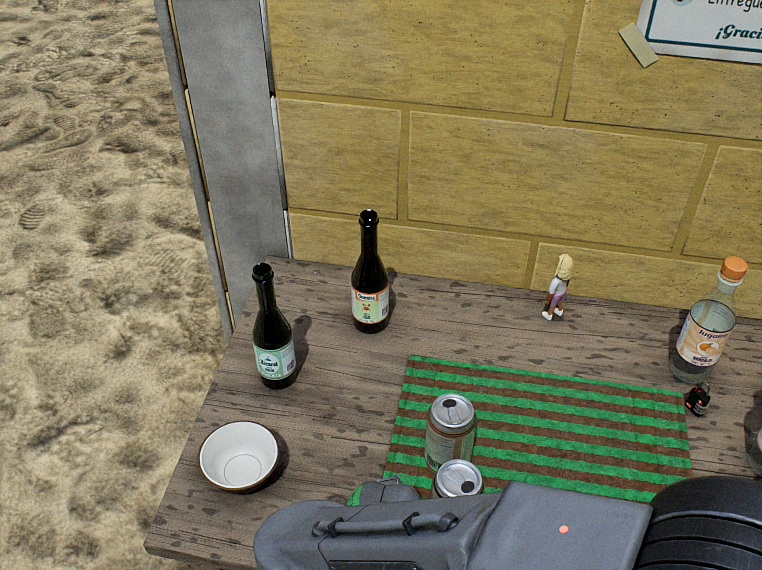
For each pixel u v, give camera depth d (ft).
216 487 3.446
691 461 3.526
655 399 3.768
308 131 3.894
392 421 3.703
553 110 3.551
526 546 1.221
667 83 3.343
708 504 1.107
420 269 4.427
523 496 1.306
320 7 3.409
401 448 3.577
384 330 4.129
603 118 3.525
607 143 3.616
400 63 3.531
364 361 3.974
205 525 3.311
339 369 3.937
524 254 4.200
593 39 3.269
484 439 3.605
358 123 3.805
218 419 3.715
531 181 3.853
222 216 4.423
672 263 4.045
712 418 3.699
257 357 3.709
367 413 3.738
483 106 3.607
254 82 3.745
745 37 3.122
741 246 3.879
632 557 1.131
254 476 3.458
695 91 3.343
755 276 3.998
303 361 3.976
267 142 3.989
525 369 3.930
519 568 1.192
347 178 4.061
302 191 4.180
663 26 3.162
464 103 3.615
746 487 1.104
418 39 3.430
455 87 3.564
